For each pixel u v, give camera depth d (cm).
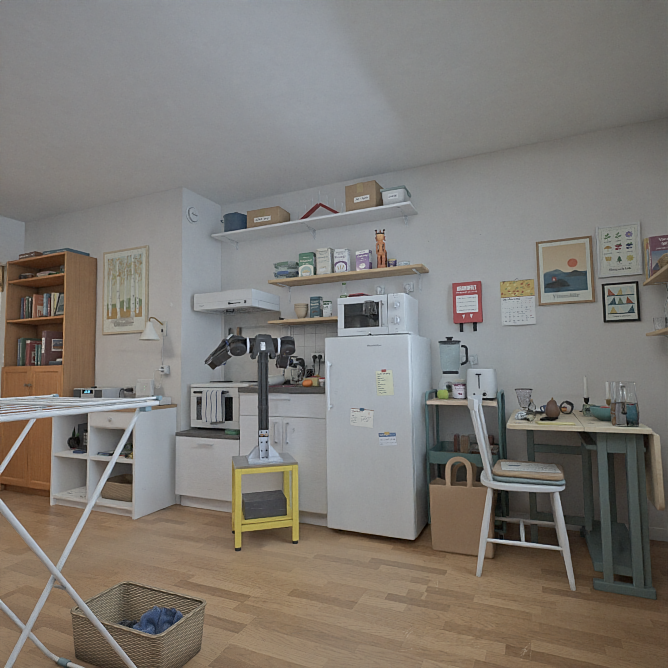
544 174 295.2
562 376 284.5
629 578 213.8
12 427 384.4
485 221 309.0
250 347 274.4
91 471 331.4
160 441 332.7
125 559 243.9
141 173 335.7
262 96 242.9
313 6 182.9
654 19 192.6
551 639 167.3
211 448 322.4
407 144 297.8
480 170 312.2
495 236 305.8
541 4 183.7
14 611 192.6
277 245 377.3
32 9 182.3
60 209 407.7
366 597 199.9
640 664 152.7
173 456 343.9
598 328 277.8
